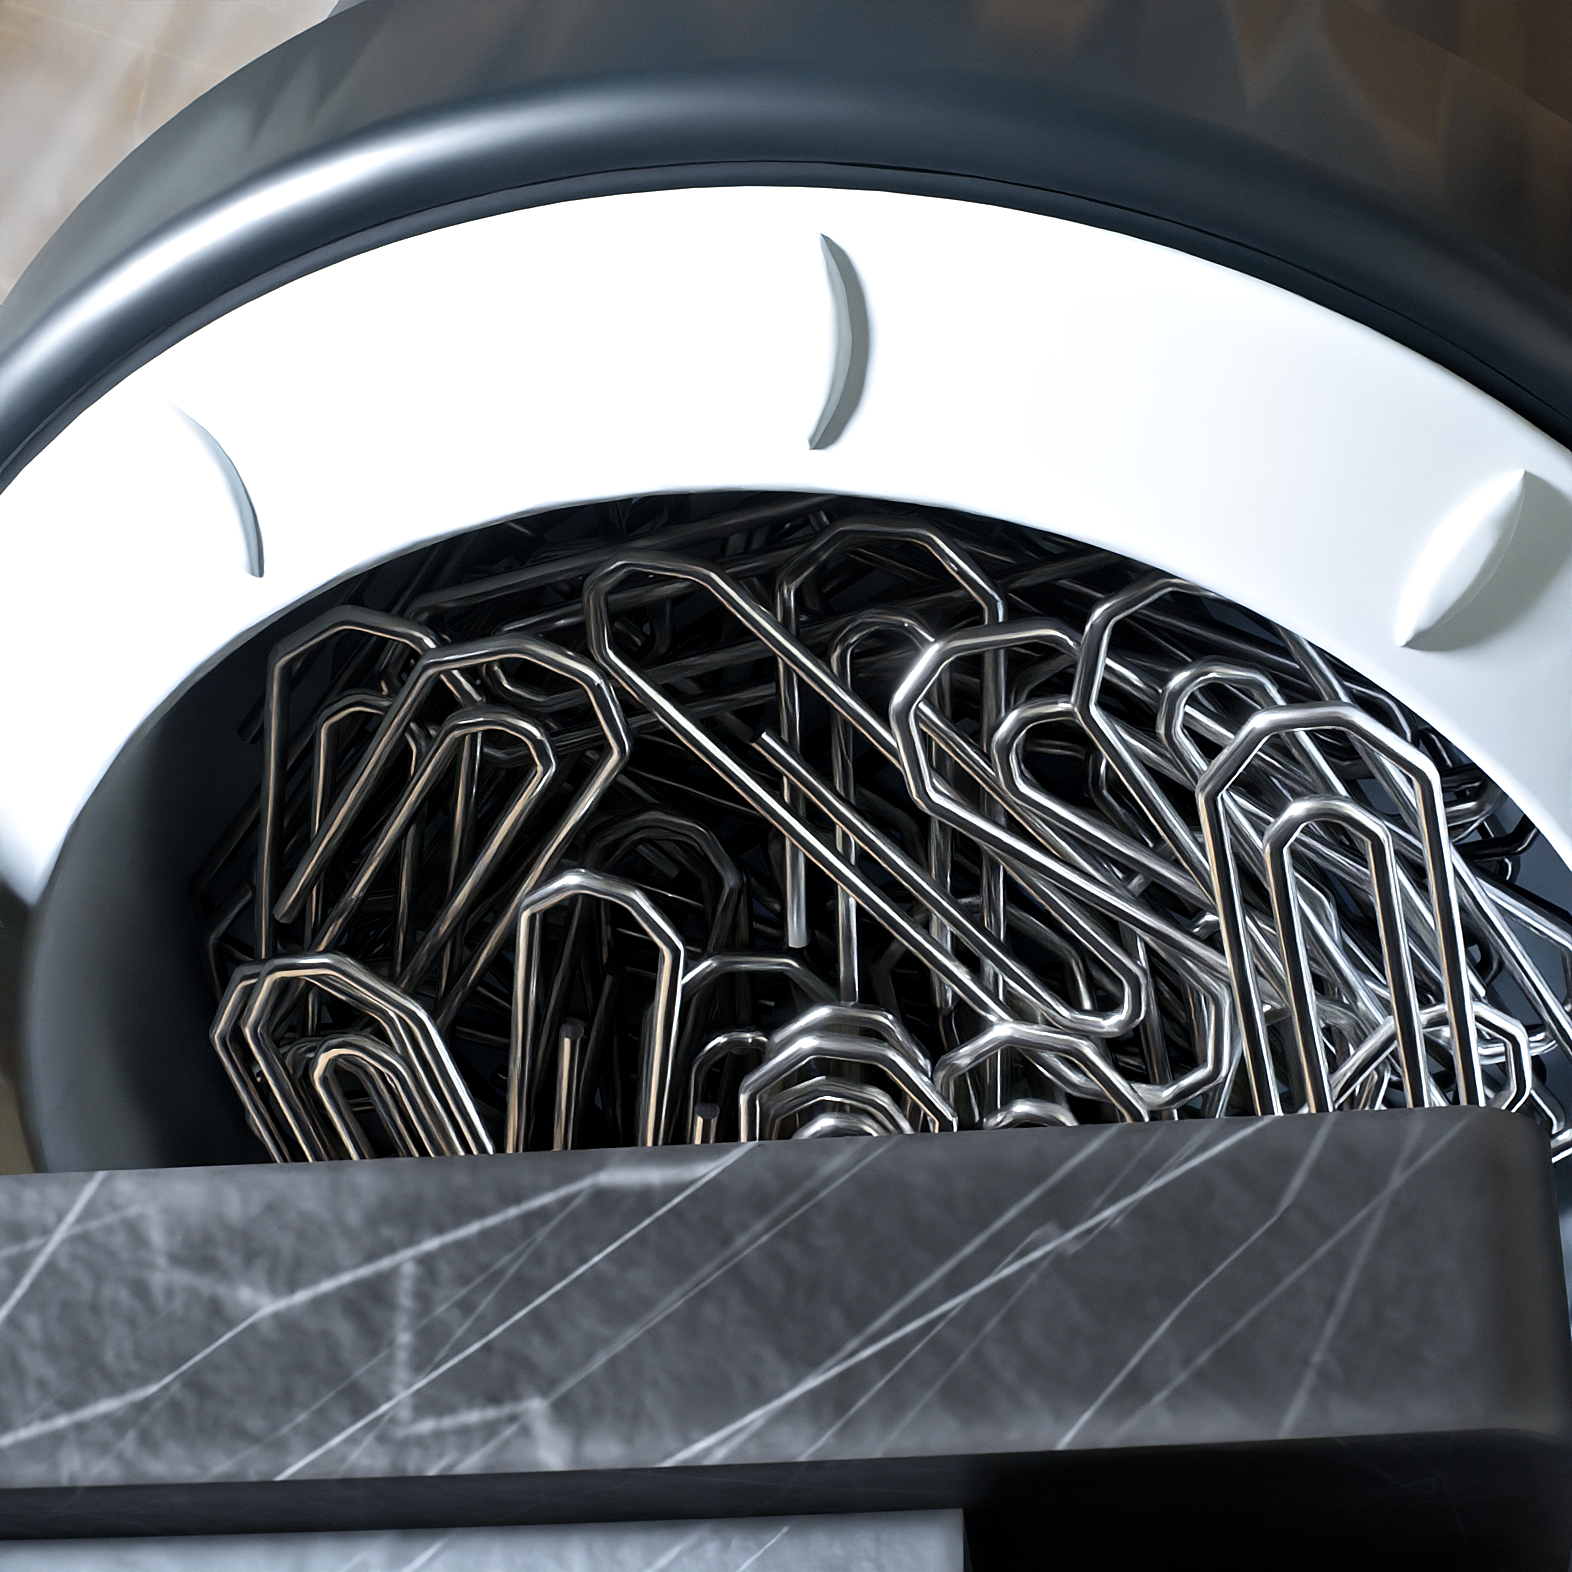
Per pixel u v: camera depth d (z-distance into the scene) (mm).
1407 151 108
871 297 106
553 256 107
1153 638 122
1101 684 122
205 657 113
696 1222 79
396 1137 129
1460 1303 76
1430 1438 75
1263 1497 77
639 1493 77
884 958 126
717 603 131
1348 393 105
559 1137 128
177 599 113
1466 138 110
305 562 111
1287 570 106
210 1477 76
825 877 135
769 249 106
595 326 107
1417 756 111
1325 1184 78
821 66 106
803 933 125
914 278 105
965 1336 77
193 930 137
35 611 116
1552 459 106
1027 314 105
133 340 112
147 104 369
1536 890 133
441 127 108
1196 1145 78
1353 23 112
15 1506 77
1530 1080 120
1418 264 105
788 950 127
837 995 128
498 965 139
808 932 125
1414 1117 78
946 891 121
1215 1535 78
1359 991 120
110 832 125
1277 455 106
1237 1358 76
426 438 109
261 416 111
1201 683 114
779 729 120
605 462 108
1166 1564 80
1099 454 106
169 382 112
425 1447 76
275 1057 127
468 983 127
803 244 106
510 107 107
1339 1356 75
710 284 106
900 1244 78
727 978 133
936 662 114
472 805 124
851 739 120
